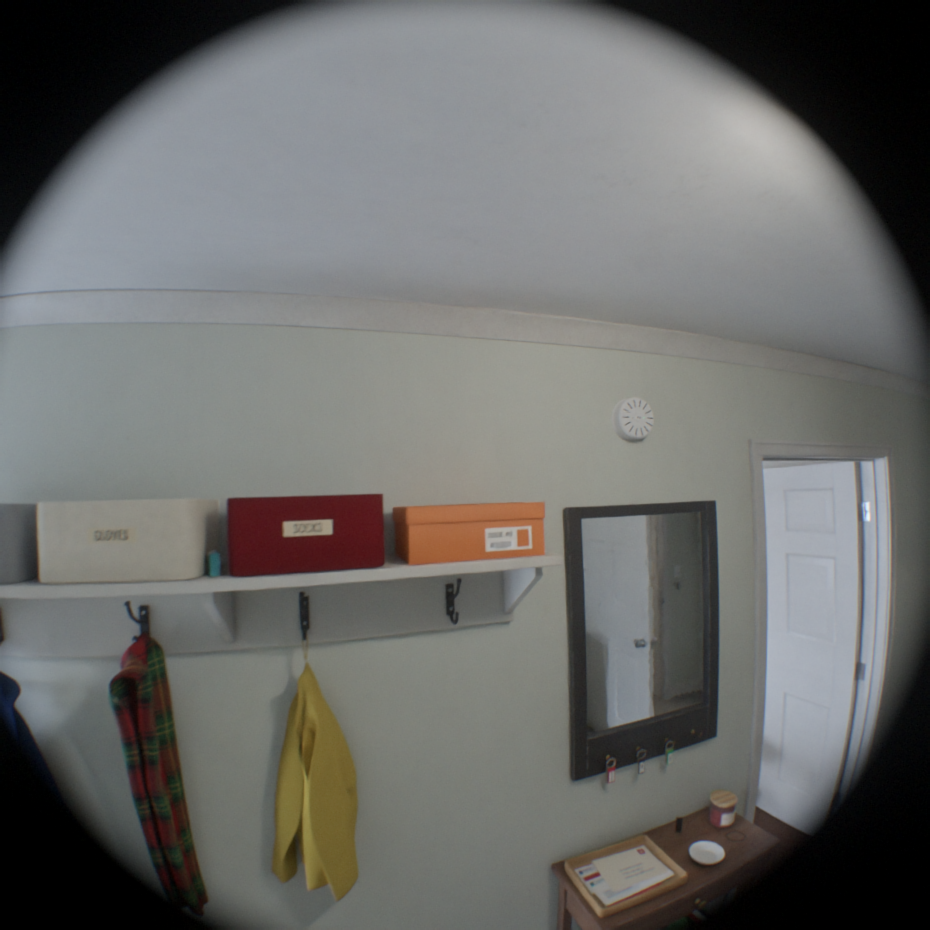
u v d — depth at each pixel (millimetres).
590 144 585
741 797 1416
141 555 751
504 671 1182
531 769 1191
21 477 883
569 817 1217
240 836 970
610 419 1316
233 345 1033
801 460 1629
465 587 1141
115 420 950
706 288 1039
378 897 1052
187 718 959
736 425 1464
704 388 1430
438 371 1173
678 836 1235
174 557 766
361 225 773
